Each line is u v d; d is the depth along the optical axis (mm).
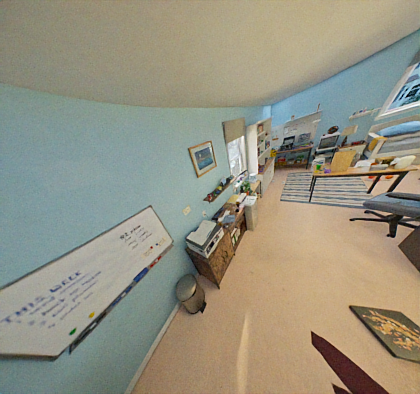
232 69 916
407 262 1716
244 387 1203
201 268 1742
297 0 639
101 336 1083
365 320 1334
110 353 1162
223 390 1218
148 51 570
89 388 1110
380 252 1824
